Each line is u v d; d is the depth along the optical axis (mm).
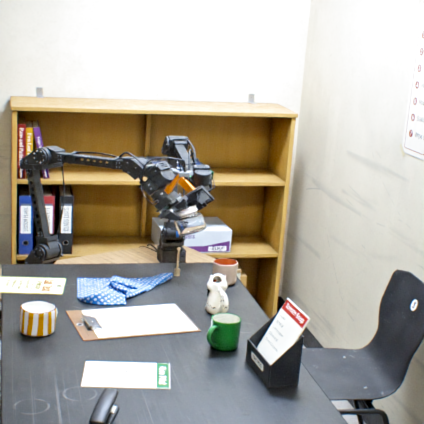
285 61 4272
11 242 4059
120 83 4146
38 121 4104
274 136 4279
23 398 2115
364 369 3040
